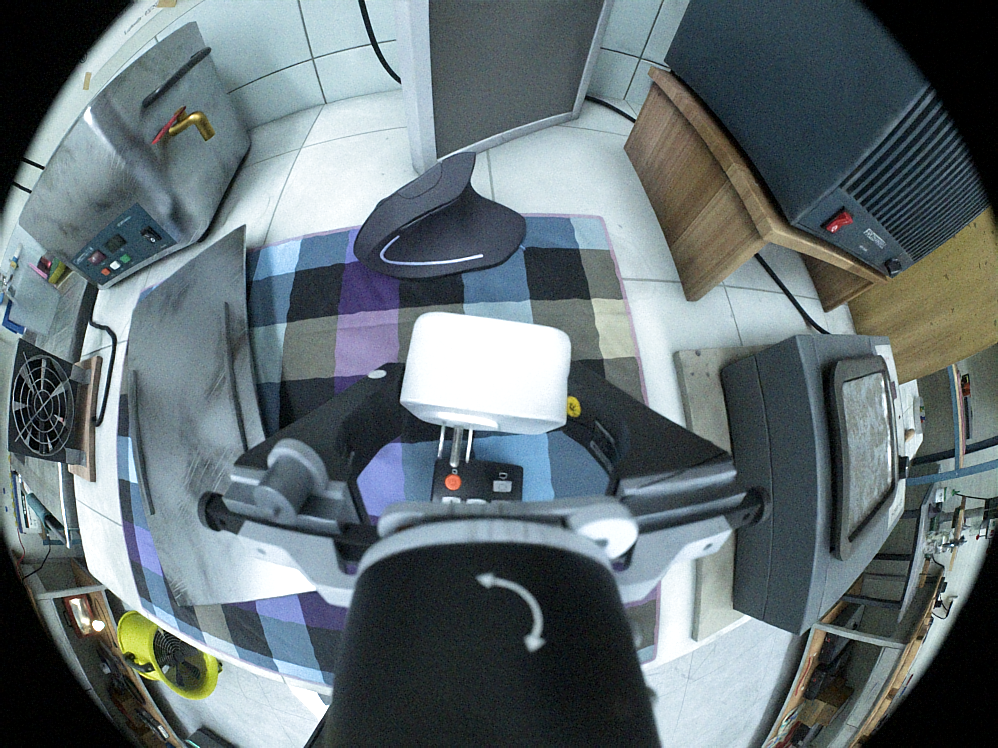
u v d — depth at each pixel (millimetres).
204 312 170
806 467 120
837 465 109
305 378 194
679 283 237
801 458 125
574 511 57
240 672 616
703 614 162
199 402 155
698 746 591
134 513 143
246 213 228
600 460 122
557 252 231
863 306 241
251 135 263
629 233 245
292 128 264
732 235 166
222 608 140
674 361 218
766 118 102
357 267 217
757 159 125
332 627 153
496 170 252
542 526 51
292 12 130
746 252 158
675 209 223
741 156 143
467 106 198
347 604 58
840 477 100
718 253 185
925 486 433
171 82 68
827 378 126
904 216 64
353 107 275
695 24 106
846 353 133
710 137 150
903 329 168
